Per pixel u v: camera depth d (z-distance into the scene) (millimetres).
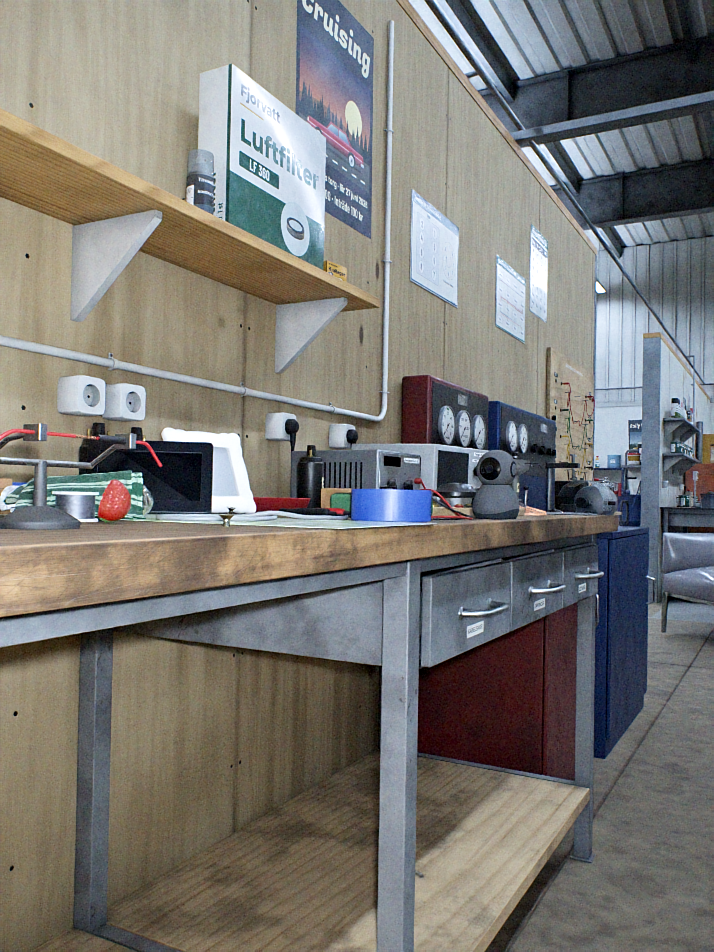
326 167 2163
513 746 2363
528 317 3822
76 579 519
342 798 1986
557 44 7201
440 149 2858
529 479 3513
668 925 1779
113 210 1325
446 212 2916
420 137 2705
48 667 1369
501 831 1806
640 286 12675
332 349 2202
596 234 5417
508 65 7563
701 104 3253
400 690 1093
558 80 7685
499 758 2382
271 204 1711
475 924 1408
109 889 1497
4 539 536
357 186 2317
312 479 1723
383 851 1099
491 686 2399
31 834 1342
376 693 2455
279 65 1964
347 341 2276
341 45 2228
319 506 1731
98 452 1242
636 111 3358
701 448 10317
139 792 1564
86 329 1436
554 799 2006
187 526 815
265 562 706
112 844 1502
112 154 1487
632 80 7357
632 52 7259
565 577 1787
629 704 3275
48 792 1372
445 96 2895
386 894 1096
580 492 3551
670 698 3857
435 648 1138
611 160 9614
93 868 1364
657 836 2254
